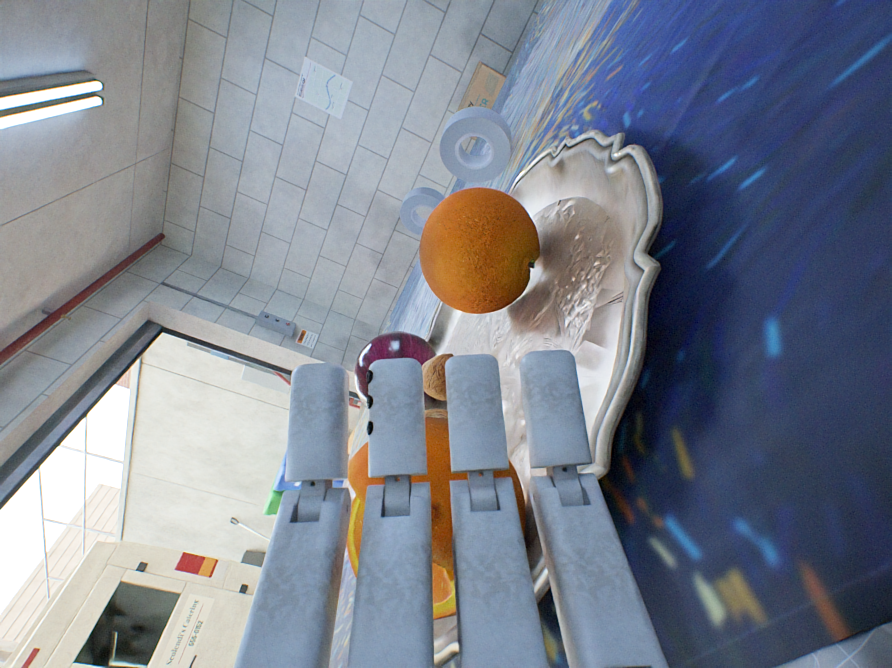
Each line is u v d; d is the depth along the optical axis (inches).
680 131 7.66
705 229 6.23
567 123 13.14
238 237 120.67
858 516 3.50
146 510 258.85
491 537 3.67
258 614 3.26
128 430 218.13
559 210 11.14
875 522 3.39
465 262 9.99
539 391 4.35
